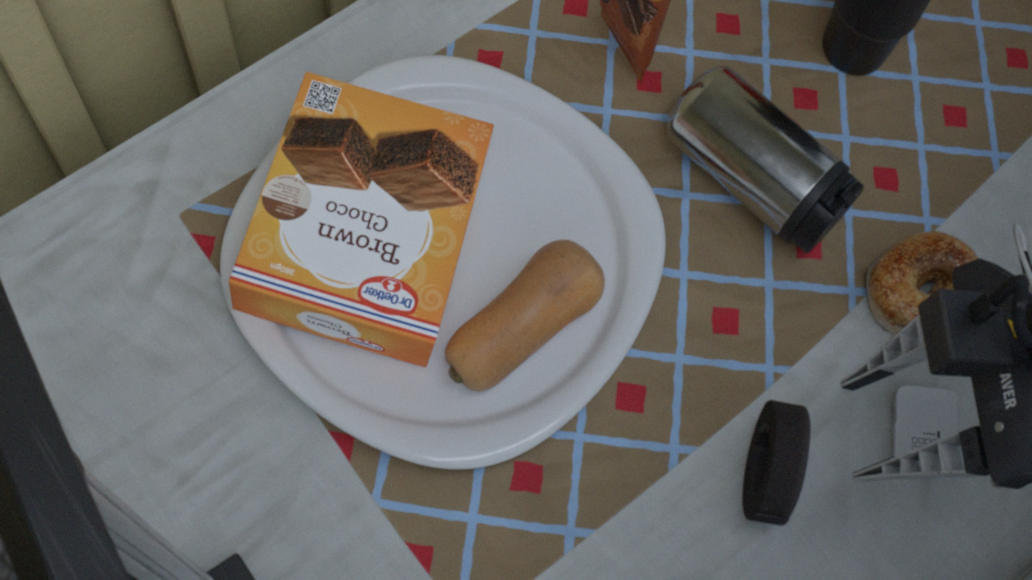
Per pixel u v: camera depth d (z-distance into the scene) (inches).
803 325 33.30
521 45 39.73
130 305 35.27
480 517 30.90
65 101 40.66
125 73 42.67
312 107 35.07
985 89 37.35
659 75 38.68
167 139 38.57
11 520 14.04
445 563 30.23
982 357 21.83
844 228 34.96
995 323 22.39
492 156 36.96
